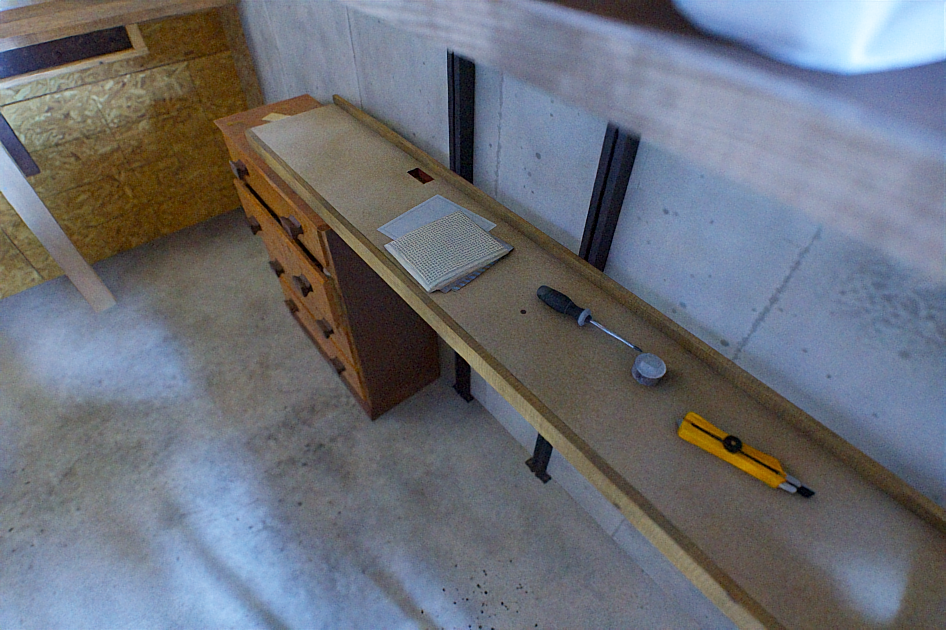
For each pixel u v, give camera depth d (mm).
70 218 2111
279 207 1307
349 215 1031
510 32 329
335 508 1511
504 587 1364
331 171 1152
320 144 1243
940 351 550
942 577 550
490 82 942
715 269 745
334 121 1333
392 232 990
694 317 821
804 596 539
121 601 1312
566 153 875
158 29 1926
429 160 1145
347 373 1673
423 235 960
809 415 677
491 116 988
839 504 613
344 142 1251
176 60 2031
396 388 1709
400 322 1501
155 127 2128
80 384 1809
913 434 618
